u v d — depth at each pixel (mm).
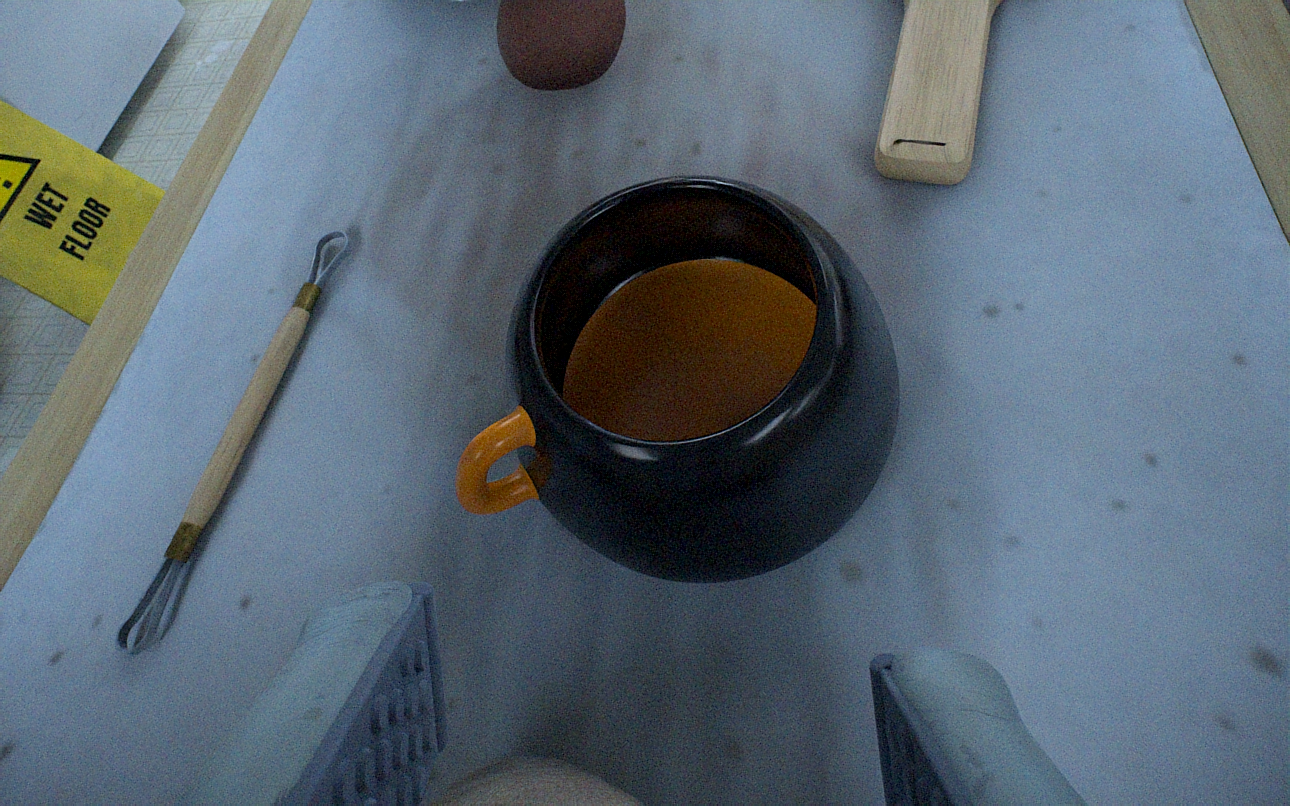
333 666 79
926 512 235
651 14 392
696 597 235
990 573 223
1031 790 74
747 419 196
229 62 1885
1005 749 78
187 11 2056
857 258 288
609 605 239
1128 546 220
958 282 275
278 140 398
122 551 285
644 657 229
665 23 386
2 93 1537
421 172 363
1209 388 239
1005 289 270
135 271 367
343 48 431
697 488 196
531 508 261
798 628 225
